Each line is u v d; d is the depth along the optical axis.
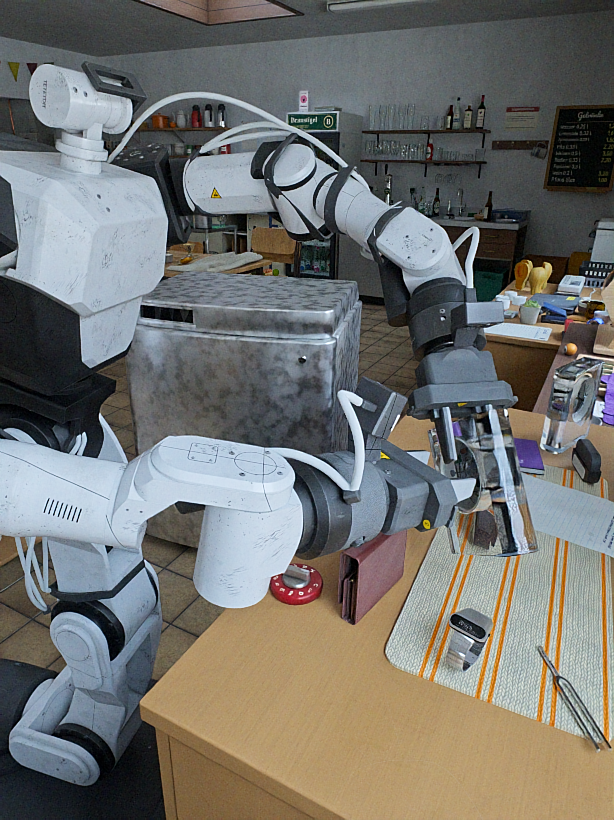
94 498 0.419
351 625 0.629
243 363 1.825
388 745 0.500
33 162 0.709
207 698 0.541
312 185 0.819
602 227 3.595
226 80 6.727
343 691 0.550
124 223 0.735
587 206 5.423
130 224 0.749
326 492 0.466
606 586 0.690
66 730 1.130
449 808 0.451
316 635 0.615
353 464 0.501
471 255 0.616
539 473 0.934
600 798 0.461
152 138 7.485
